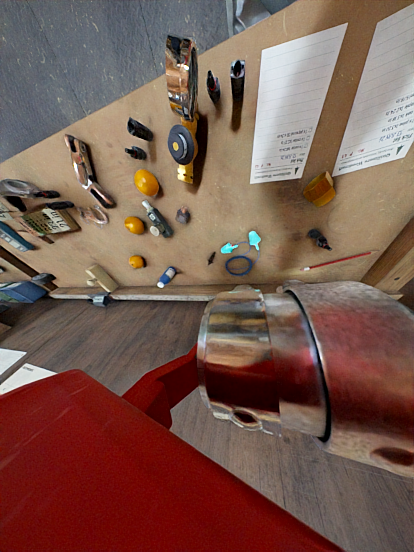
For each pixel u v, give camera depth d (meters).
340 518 0.167
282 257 0.369
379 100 0.179
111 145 0.266
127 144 0.260
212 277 0.475
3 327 0.624
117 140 0.259
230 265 0.423
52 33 0.644
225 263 0.421
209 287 0.488
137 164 0.280
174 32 0.586
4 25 0.653
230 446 0.229
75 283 0.692
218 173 0.266
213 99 0.192
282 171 0.246
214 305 0.059
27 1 0.598
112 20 0.593
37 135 0.940
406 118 0.185
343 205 0.265
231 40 0.169
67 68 0.709
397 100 0.177
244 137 0.225
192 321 0.465
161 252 0.437
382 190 0.240
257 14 0.466
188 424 0.261
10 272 0.701
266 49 0.169
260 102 0.198
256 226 0.324
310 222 0.296
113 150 0.271
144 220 0.368
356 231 0.292
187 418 0.268
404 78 0.166
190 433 0.251
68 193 0.353
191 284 0.524
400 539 0.152
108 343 0.458
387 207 0.255
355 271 0.359
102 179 0.313
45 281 0.647
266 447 0.221
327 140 0.211
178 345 0.402
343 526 0.163
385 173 0.225
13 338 0.579
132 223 0.337
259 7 0.457
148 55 0.638
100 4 0.573
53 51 0.680
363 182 0.237
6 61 0.731
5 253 0.625
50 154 0.297
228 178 0.268
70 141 0.257
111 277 0.593
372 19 0.147
